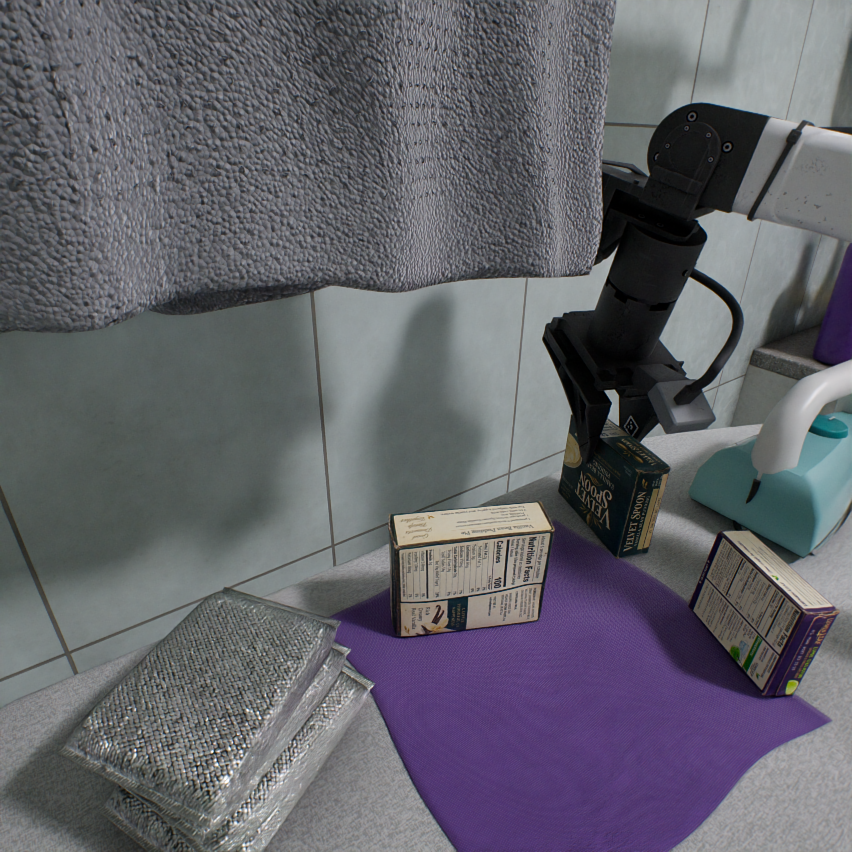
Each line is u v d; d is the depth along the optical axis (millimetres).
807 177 326
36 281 174
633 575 468
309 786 310
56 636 452
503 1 241
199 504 484
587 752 331
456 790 309
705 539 513
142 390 419
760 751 330
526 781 315
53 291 176
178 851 263
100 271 182
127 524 452
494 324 606
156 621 503
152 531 467
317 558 587
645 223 395
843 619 426
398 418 578
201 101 193
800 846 284
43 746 325
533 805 303
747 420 1052
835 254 1071
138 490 447
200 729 252
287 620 313
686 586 458
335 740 326
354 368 523
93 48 164
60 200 167
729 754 329
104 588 461
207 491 483
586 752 331
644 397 460
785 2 687
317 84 210
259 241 219
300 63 205
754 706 358
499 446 691
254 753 248
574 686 372
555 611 431
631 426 509
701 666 386
